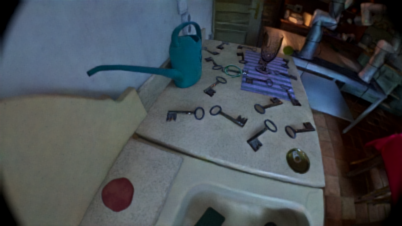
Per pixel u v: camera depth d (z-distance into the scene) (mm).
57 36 147
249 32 1650
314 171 310
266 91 523
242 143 378
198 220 342
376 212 693
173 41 391
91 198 258
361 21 726
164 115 446
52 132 161
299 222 280
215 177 339
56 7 125
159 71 362
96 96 267
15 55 94
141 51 371
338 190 951
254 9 1357
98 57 243
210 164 362
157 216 258
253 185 321
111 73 292
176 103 482
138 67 287
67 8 143
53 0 115
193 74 505
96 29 214
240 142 380
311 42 895
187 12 529
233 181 330
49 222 144
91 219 226
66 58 177
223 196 396
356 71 1012
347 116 1282
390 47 537
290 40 1351
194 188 337
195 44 435
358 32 1326
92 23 201
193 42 427
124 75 336
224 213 377
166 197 293
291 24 1562
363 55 1307
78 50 195
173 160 335
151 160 334
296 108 466
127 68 258
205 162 366
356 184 946
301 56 1010
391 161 531
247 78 564
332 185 995
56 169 171
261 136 392
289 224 316
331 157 1189
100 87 272
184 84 517
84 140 230
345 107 1385
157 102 486
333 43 1473
